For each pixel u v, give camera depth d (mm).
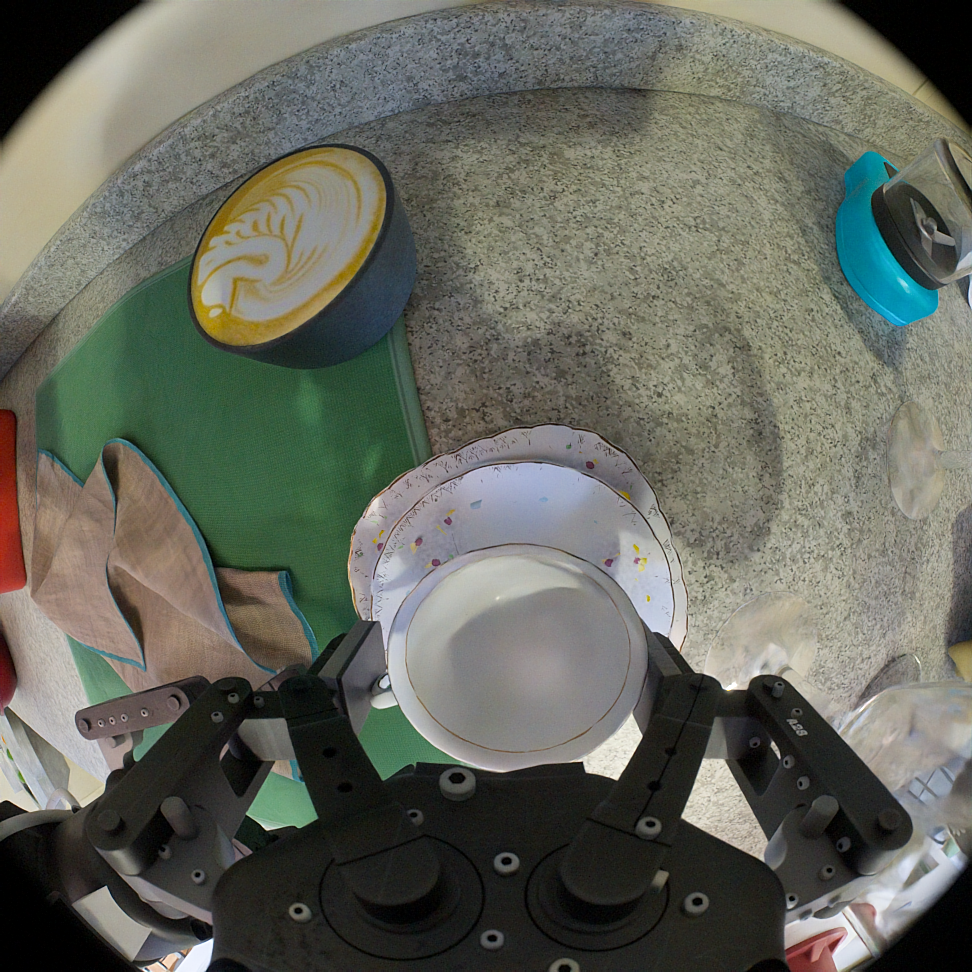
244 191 104
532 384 155
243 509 170
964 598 129
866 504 140
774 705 66
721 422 147
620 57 113
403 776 59
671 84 128
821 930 144
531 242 151
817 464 143
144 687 177
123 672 187
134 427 177
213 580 161
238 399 167
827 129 122
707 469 149
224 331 107
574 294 151
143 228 164
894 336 131
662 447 151
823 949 127
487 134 149
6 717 461
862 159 101
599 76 130
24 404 203
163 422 174
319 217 101
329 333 113
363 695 103
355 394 161
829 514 143
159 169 124
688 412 149
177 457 174
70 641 203
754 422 146
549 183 148
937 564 133
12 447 200
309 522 166
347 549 165
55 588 182
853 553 142
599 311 150
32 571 180
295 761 165
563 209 149
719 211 140
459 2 87
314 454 164
